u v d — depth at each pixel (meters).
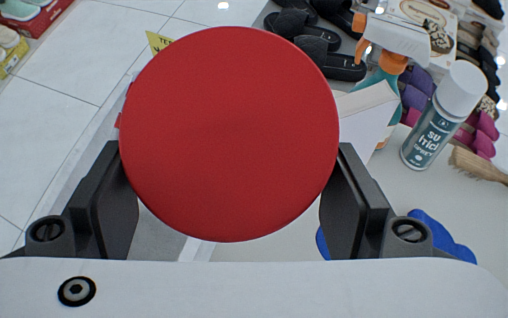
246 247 0.493
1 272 0.050
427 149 0.491
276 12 1.240
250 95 0.107
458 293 0.051
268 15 1.229
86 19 1.784
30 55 1.678
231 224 0.103
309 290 0.052
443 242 0.493
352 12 1.256
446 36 1.208
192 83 0.108
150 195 0.105
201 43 0.110
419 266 0.056
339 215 0.111
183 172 0.105
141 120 0.108
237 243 0.495
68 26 1.765
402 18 1.335
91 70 1.616
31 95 1.558
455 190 0.531
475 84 0.383
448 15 1.368
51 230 0.084
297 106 0.107
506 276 0.469
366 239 0.093
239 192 0.104
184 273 0.054
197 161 0.106
